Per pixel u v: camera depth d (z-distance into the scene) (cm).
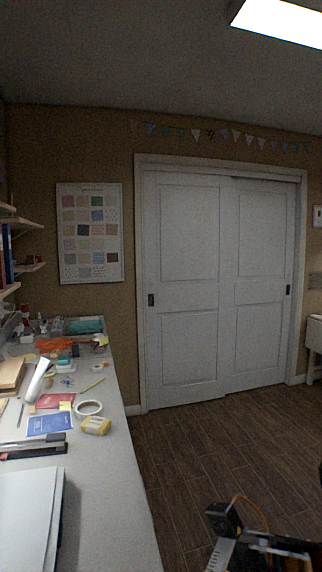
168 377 244.9
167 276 230.7
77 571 44.1
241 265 252.6
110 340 223.7
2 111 171.4
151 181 215.3
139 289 222.5
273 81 159.3
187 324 242.0
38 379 97.0
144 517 54.0
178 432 215.4
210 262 239.2
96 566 44.8
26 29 115.1
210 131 219.4
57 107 186.6
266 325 270.1
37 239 197.5
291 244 264.0
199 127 216.8
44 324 177.7
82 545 48.1
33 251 197.9
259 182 245.2
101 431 79.7
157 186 217.9
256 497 152.4
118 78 157.1
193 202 227.2
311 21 104.7
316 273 270.1
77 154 195.8
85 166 198.7
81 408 94.2
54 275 204.6
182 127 213.2
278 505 146.3
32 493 54.1
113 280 215.9
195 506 148.1
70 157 194.8
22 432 79.8
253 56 136.1
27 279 199.6
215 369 257.3
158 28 116.8
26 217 193.0
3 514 49.4
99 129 197.0
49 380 108.4
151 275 226.8
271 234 256.5
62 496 55.8
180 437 209.3
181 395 251.2
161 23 113.8
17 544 44.3
